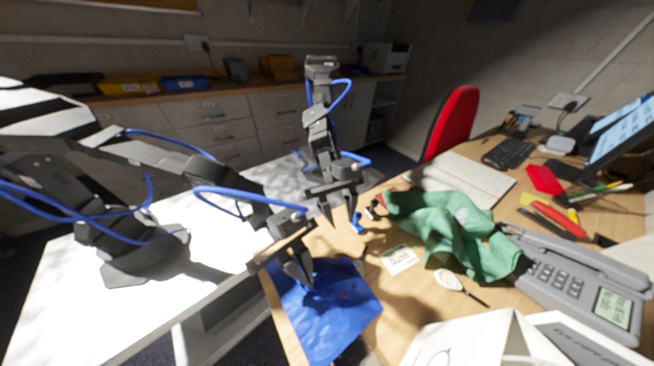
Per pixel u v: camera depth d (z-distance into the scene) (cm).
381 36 189.7
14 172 25.0
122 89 86.6
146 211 60.0
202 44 112.7
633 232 53.4
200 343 73.0
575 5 98.3
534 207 54.4
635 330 28.4
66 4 83.4
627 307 31.1
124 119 87.5
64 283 42.3
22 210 116.0
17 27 80.2
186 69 118.8
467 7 133.1
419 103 190.4
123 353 35.1
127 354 36.0
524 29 115.5
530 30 113.7
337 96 152.5
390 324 33.6
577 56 103.6
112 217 38.2
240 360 79.9
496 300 37.6
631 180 74.9
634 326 28.9
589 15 96.1
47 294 40.5
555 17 104.7
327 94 40.8
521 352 18.1
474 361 16.6
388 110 223.6
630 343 27.8
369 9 165.2
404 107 206.6
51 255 47.3
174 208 61.5
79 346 34.2
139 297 40.8
